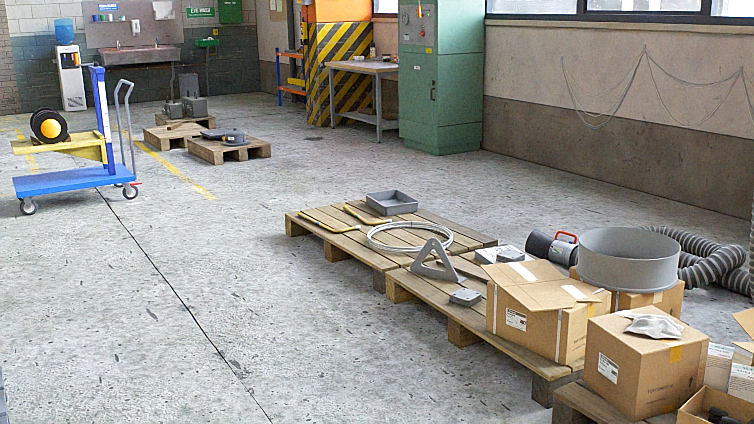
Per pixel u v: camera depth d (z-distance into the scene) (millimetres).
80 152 5223
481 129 6834
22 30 9921
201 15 11203
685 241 3971
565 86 5827
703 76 4686
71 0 10161
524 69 6228
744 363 2507
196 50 11306
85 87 10563
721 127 4632
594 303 2565
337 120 8464
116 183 5267
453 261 3521
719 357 2286
